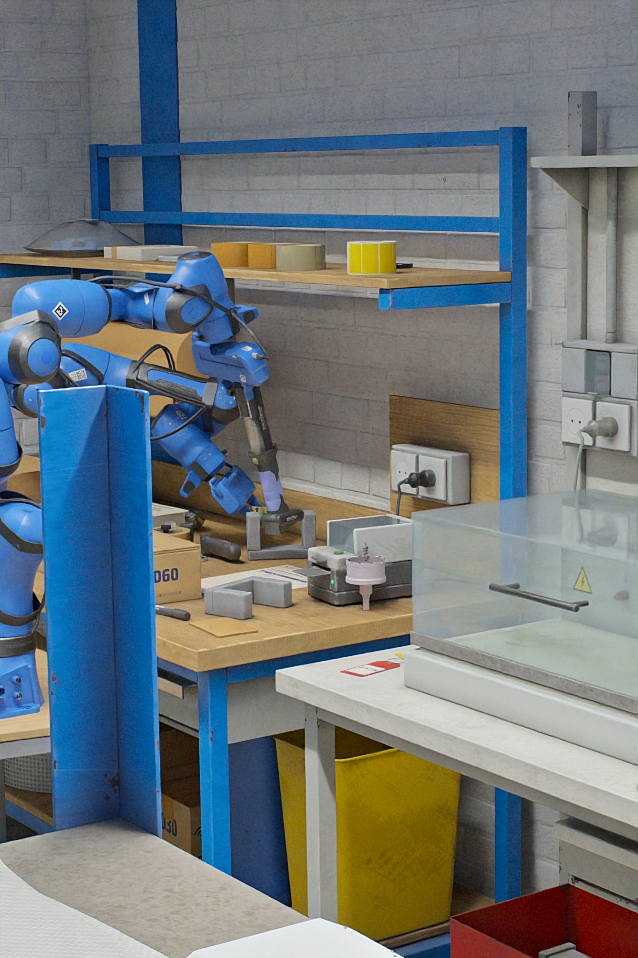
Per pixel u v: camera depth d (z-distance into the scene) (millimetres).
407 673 3334
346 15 4339
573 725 2991
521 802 4108
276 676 3474
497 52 3928
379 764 3834
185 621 3729
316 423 4602
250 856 4102
